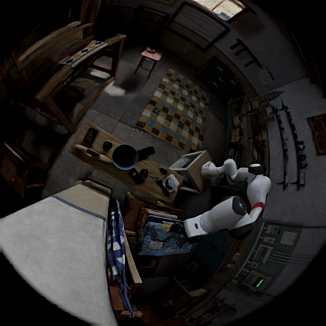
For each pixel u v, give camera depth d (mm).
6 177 298
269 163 1476
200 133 1953
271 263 469
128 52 1539
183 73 2062
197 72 2264
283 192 1016
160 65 1816
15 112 568
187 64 2236
